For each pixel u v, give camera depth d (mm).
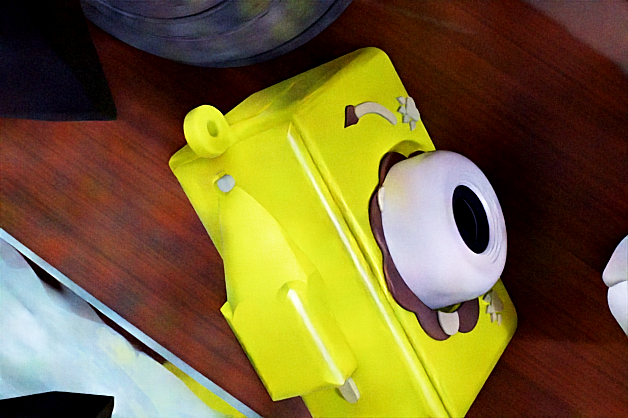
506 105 334
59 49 130
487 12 324
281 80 362
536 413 376
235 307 313
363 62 330
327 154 305
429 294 315
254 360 318
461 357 329
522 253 353
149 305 428
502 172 344
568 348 361
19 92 149
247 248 310
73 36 138
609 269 314
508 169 343
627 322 298
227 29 341
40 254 441
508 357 372
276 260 309
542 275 353
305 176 303
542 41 321
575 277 349
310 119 303
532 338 365
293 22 335
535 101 330
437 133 348
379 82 334
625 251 318
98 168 410
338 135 311
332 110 312
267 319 310
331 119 310
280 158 303
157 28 345
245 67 366
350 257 308
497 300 351
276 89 340
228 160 311
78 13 141
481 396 383
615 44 312
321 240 309
